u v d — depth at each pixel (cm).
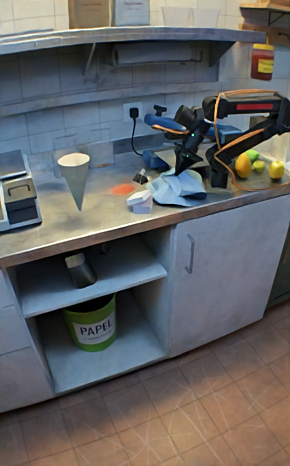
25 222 96.8
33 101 116.8
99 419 133.5
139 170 130.9
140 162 137.5
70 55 115.4
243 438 124.9
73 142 134.8
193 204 108.8
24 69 110.9
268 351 163.2
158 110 120.4
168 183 108.0
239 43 141.3
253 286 148.0
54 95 121.1
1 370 108.6
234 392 144.5
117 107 134.9
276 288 168.9
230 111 100.4
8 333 101.3
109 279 120.4
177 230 109.5
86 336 142.2
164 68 134.0
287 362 156.7
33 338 115.0
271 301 174.0
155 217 102.6
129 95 132.0
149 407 139.1
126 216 103.1
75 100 123.7
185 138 105.2
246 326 177.9
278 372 152.2
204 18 128.3
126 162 137.6
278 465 113.1
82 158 97.3
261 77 140.6
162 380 151.1
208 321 146.8
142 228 102.4
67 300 111.3
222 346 167.3
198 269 124.4
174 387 147.8
